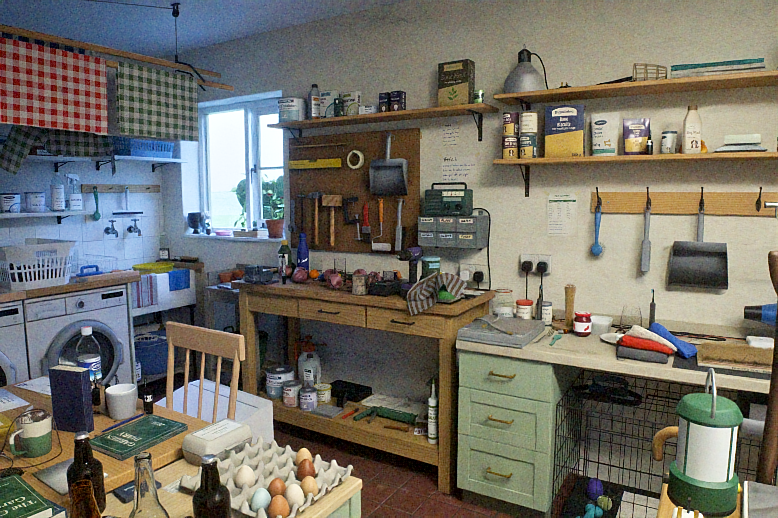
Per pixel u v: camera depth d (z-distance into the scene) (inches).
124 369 129.77
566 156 95.10
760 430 69.74
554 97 95.88
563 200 101.14
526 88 94.90
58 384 56.54
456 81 105.30
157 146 146.96
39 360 112.25
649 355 75.64
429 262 99.34
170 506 44.67
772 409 33.77
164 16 122.09
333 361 133.77
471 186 110.65
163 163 156.48
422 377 120.78
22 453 50.02
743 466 88.85
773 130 82.73
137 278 130.62
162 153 148.70
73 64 88.09
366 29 120.38
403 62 116.24
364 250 124.73
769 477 34.42
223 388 112.48
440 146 113.49
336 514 47.05
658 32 90.11
